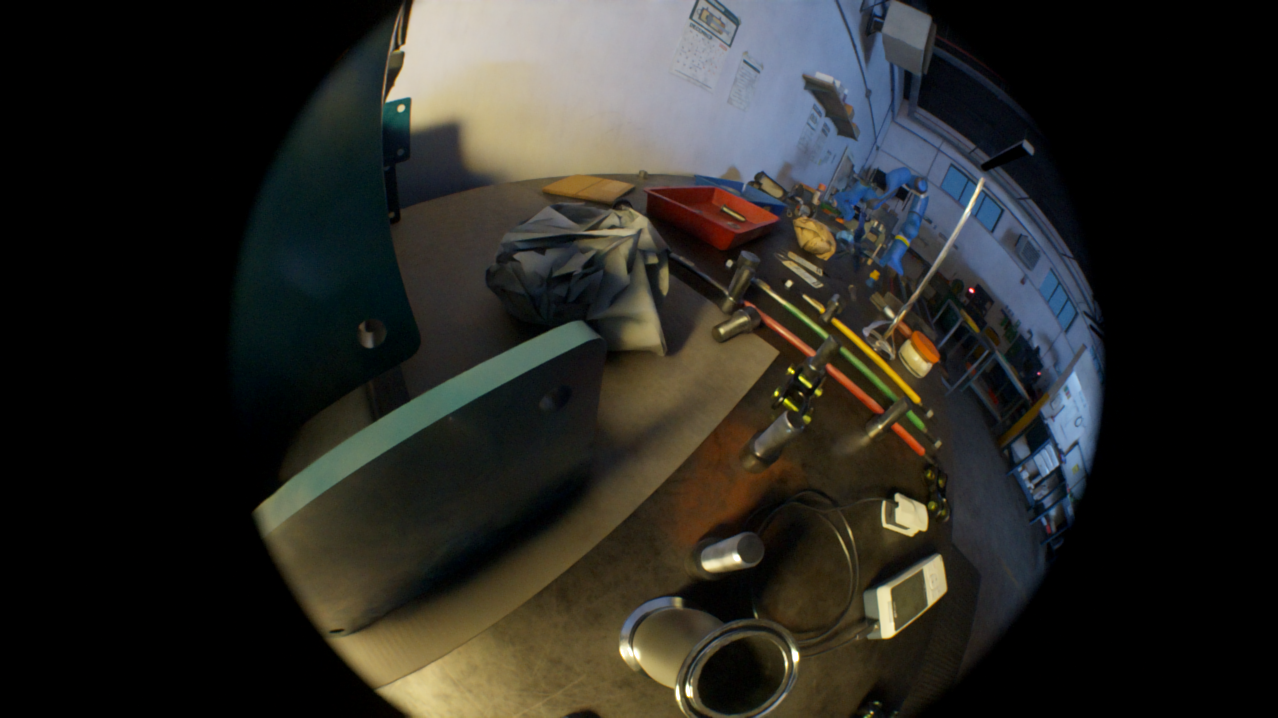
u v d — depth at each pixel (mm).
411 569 74
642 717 77
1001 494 1462
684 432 238
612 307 209
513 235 232
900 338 552
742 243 592
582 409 115
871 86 1830
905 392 383
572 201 555
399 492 54
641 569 157
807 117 1487
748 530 192
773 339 374
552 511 166
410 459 53
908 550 189
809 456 254
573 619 122
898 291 829
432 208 418
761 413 278
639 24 463
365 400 70
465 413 63
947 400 2332
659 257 252
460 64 290
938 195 3895
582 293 201
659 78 683
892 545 193
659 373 276
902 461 278
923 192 1069
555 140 647
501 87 414
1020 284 2940
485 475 87
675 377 278
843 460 260
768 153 1503
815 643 124
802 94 1238
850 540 195
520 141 574
